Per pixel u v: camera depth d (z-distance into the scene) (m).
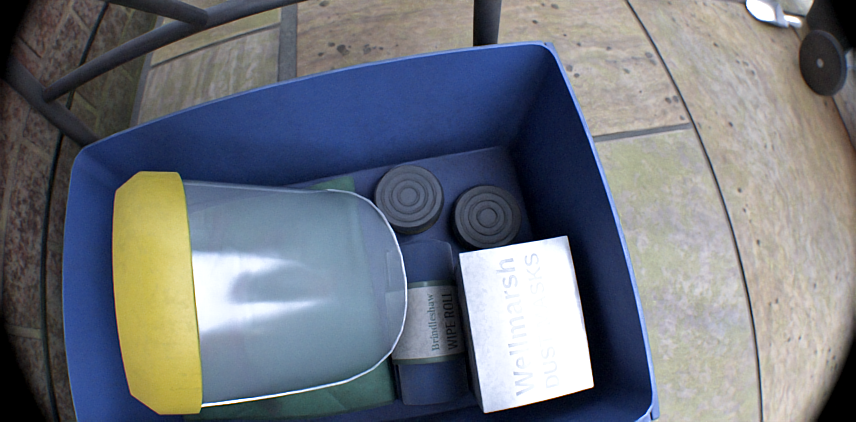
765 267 0.437
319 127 0.384
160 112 0.531
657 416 0.230
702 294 0.430
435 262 0.393
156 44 0.249
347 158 0.454
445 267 0.398
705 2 0.620
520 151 0.458
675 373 0.398
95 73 0.245
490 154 0.494
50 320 0.284
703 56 0.565
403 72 0.334
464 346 0.387
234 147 0.380
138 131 0.309
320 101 0.347
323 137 0.403
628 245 0.456
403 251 0.396
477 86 0.372
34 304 0.263
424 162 0.491
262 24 0.581
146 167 0.367
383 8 0.585
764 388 0.374
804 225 0.456
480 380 0.291
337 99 0.350
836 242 0.442
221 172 0.419
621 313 0.272
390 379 0.384
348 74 0.321
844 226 0.451
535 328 0.304
